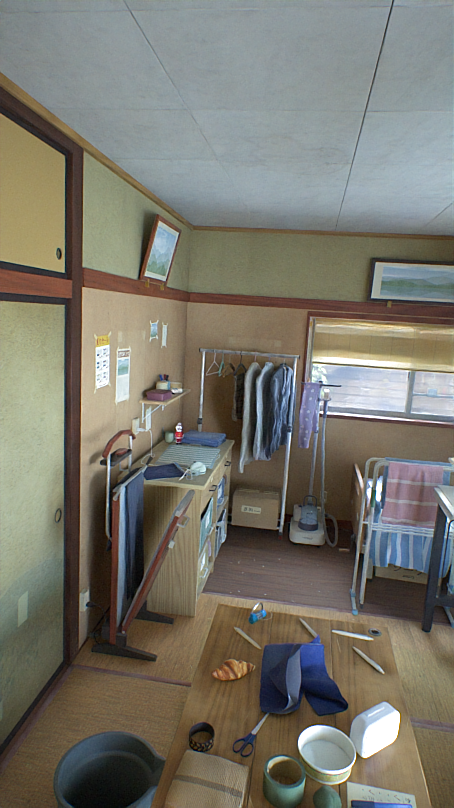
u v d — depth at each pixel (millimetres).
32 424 2081
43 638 2337
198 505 2946
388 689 1526
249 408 3979
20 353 1950
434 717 2398
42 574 2275
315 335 4320
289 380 4186
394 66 1449
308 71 1509
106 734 1809
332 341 4308
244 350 4410
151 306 3439
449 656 2850
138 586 2875
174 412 4291
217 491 3510
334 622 1849
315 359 4365
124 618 2791
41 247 2033
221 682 1512
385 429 4348
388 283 4097
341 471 4461
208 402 4531
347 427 4391
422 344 4205
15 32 1392
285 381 4079
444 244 4046
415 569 3632
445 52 1359
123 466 3165
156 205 3360
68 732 2186
